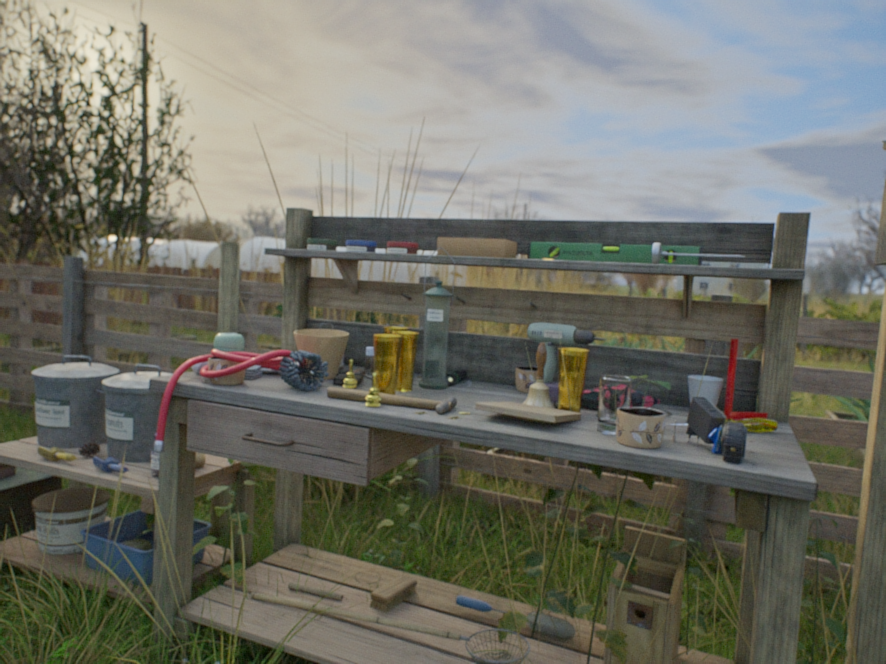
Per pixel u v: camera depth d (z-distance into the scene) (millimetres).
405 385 1681
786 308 1556
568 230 1802
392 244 1889
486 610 1778
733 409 1656
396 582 1865
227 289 2388
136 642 1775
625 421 1230
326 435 1468
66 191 12520
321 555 2115
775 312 1566
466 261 1757
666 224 1699
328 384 1726
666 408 1663
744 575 1628
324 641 1631
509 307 1878
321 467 1479
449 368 1965
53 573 2089
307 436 1490
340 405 1463
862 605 1507
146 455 2144
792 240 1543
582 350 1526
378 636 1665
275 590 1872
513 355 1881
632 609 1553
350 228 2082
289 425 1508
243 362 1601
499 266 1766
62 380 2218
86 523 2233
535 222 1838
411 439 1630
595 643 1695
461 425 1335
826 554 1472
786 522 1137
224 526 2472
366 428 1428
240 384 1655
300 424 1495
